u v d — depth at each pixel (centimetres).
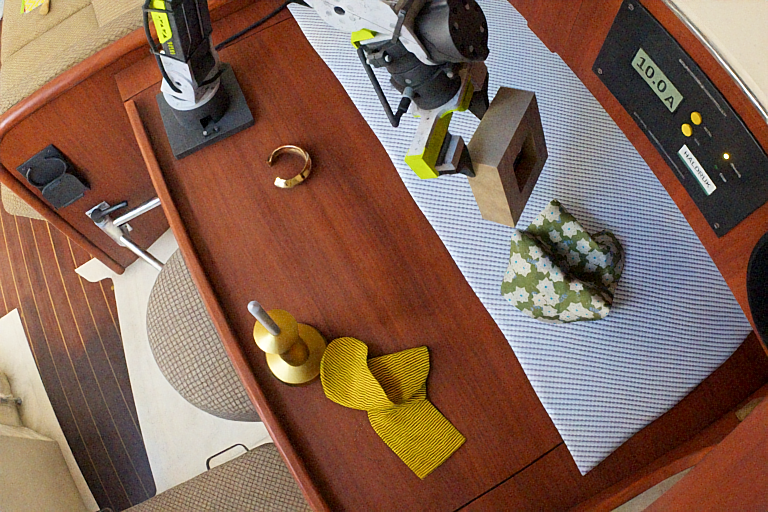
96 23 136.5
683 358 74.6
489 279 78.9
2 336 147.9
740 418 46.1
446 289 78.7
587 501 67.3
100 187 118.2
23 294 152.6
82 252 157.3
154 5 57.3
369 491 69.5
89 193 117.5
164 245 150.8
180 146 84.8
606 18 52.0
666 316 76.8
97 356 146.6
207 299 75.7
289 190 83.8
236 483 102.1
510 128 60.8
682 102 47.7
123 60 91.0
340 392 73.3
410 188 83.5
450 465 70.6
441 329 76.8
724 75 40.6
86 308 151.4
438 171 57.8
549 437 71.6
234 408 92.1
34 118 88.1
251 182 84.3
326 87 90.0
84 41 91.4
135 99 90.2
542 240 80.3
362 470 70.5
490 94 89.3
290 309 77.8
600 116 88.2
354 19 46.8
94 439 138.5
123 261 151.5
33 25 139.1
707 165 48.8
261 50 93.0
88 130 100.6
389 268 79.7
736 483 10.7
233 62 92.3
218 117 85.7
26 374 144.1
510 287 76.3
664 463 65.2
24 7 141.8
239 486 101.9
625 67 53.2
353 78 90.3
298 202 83.1
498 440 71.7
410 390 73.0
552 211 78.2
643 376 73.9
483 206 67.8
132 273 154.5
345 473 70.3
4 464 103.8
